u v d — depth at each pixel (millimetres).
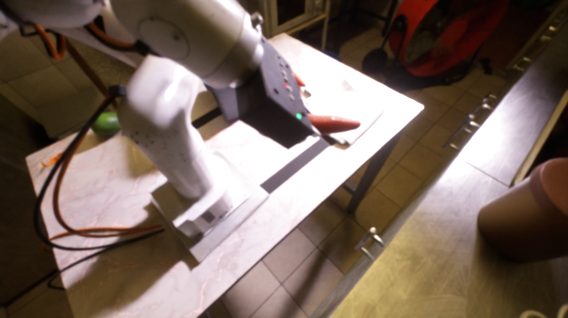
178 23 167
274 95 216
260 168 549
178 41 178
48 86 1150
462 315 299
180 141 298
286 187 517
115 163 569
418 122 1641
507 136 467
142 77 274
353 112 624
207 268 425
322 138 596
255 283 1085
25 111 1147
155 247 450
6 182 762
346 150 572
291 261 1136
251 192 499
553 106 511
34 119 1190
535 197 274
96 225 479
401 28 1493
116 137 618
